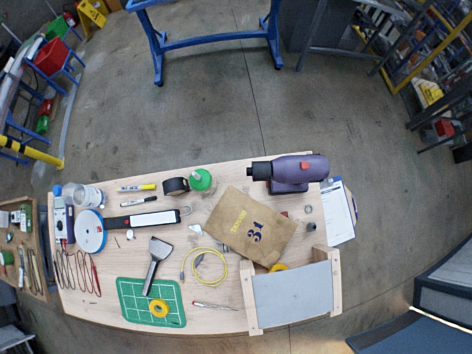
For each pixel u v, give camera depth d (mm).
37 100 1684
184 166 1449
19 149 902
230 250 532
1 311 779
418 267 1225
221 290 509
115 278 512
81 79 1689
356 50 1700
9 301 923
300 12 1155
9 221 553
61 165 1467
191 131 1503
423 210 1335
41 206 676
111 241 537
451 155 1443
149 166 1454
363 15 1261
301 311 391
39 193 1424
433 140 1443
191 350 1157
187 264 525
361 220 1346
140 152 1478
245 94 1561
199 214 553
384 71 1548
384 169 1422
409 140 1477
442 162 1427
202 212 554
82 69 1727
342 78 1604
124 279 509
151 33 1278
